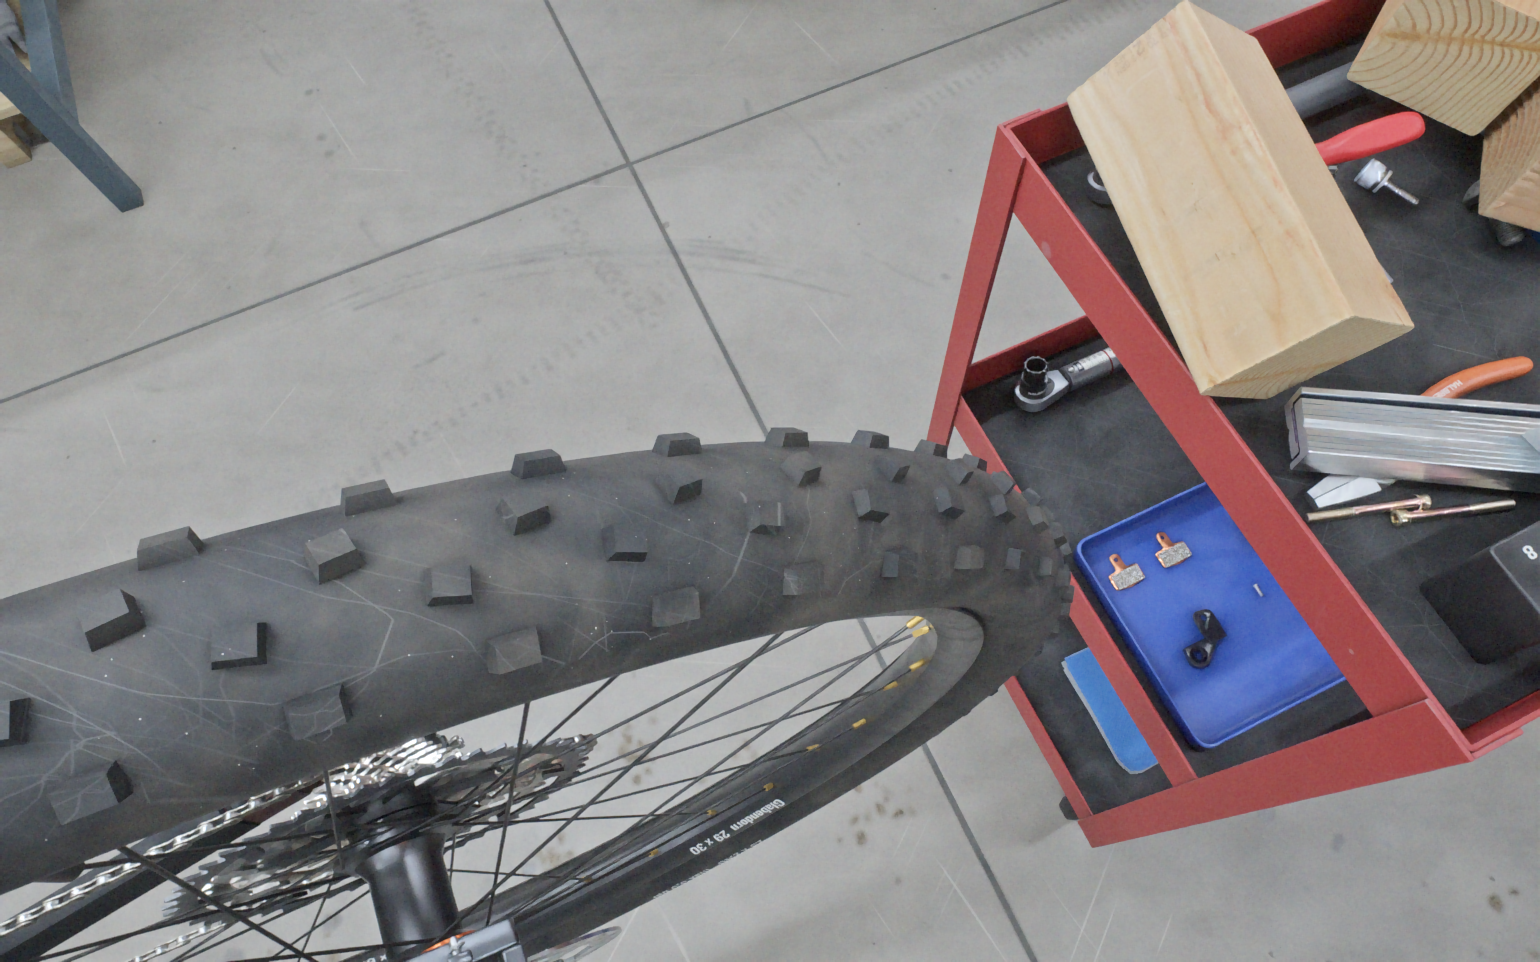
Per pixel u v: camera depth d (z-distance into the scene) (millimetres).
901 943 1186
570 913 767
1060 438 956
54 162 1781
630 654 236
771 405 1507
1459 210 655
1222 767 821
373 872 487
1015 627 458
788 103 1770
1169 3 1834
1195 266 544
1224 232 532
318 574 202
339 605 203
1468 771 1242
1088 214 666
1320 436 553
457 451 1496
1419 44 605
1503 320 618
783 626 269
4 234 1714
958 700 613
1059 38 1808
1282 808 1233
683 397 1519
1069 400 973
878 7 1861
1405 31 604
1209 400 548
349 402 1541
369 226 1688
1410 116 588
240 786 198
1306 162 551
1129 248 653
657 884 785
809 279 1603
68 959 398
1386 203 660
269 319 1614
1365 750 537
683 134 1747
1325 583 516
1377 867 1200
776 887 1218
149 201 1732
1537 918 1169
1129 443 951
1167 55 557
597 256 1641
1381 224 653
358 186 1727
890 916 1199
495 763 484
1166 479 933
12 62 1452
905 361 1530
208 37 1902
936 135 1721
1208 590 883
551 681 226
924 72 1786
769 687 1324
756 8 1873
